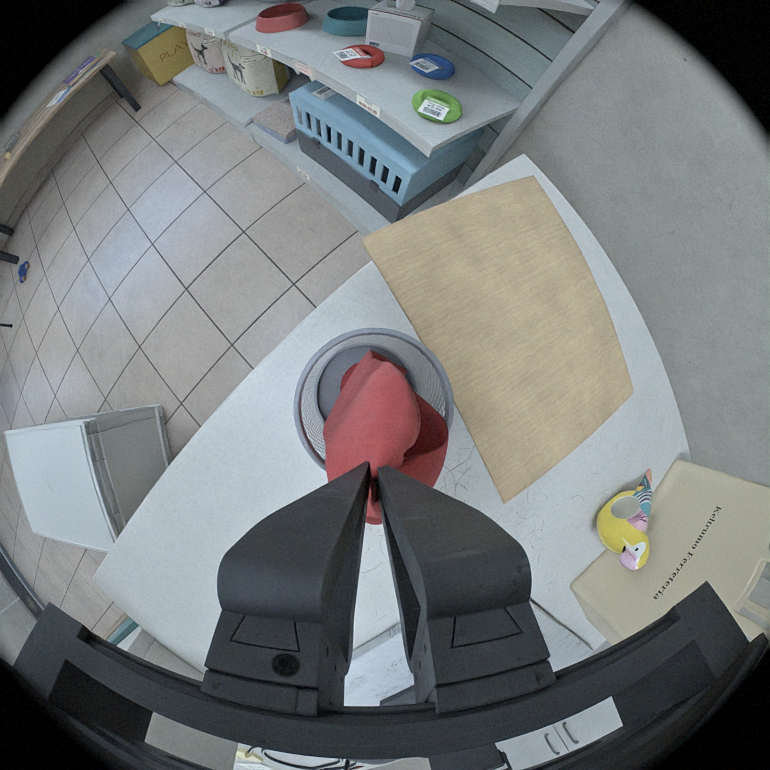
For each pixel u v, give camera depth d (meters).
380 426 0.118
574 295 0.256
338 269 0.968
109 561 0.229
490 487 0.265
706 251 0.335
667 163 0.283
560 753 0.405
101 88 0.543
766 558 0.082
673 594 0.164
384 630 0.268
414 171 0.571
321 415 0.235
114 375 0.900
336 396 0.240
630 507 0.264
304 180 0.914
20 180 0.518
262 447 0.241
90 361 0.878
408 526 0.059
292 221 0.937
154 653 0.220
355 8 0.325
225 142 0.867
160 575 0.238
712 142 0.154
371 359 0.169
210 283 0.923
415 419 0.122
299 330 0.237
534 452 0.262
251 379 0.236
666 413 0.291
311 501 0.073
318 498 0.076
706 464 0.663
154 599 0.239
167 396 0.935
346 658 0.059
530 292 0.250
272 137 0.784
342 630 0.063
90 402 0.890
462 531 0.054
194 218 0.891
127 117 0.754
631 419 0.281
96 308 0.864
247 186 0.903
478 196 0.239
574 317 0.257
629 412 0.280
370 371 0.156
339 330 0.241
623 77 0.203
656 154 0.290
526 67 0.330
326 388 0.239
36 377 0.829
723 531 0.159
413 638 0.062
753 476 0.423
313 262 0.958
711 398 0.536
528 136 0.526
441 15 0.298
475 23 0.282
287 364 0.238
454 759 0.163
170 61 0.622
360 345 0.233
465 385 0.248
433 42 0.396
